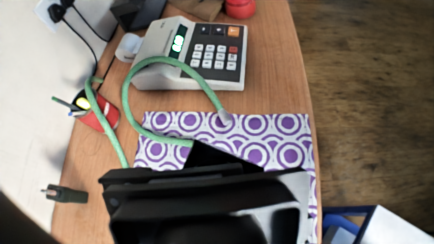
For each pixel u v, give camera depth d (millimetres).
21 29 318
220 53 429
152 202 83
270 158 356
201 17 546
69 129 491
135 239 91
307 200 90
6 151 302
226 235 63
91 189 399
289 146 357
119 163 412
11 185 306
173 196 87
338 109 1146
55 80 436
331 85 1221
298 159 344
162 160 395
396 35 1283
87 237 354
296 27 1489
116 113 447
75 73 506
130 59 472
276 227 92
